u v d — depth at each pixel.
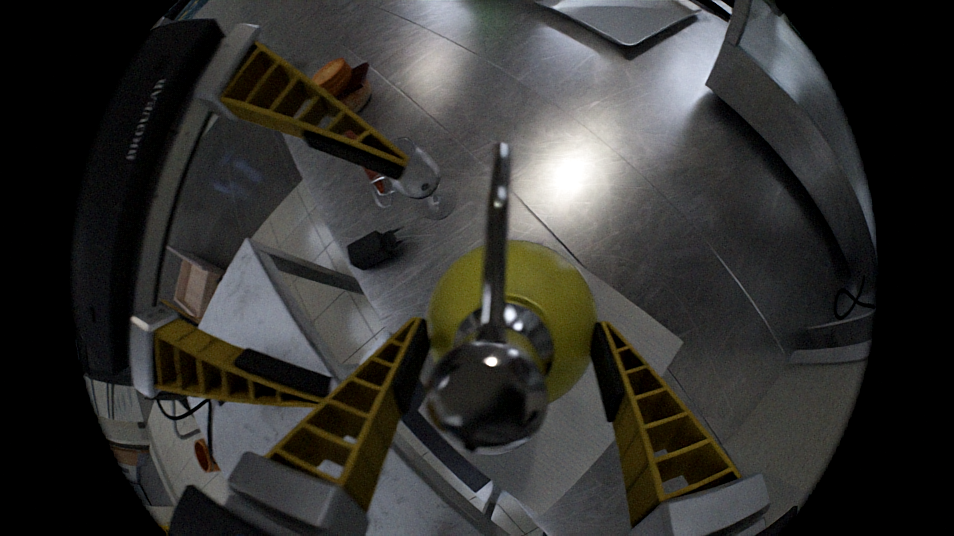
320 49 0.631
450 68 0.484
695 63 0.376
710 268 0.316
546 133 0.408
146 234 0.057
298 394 0.077
